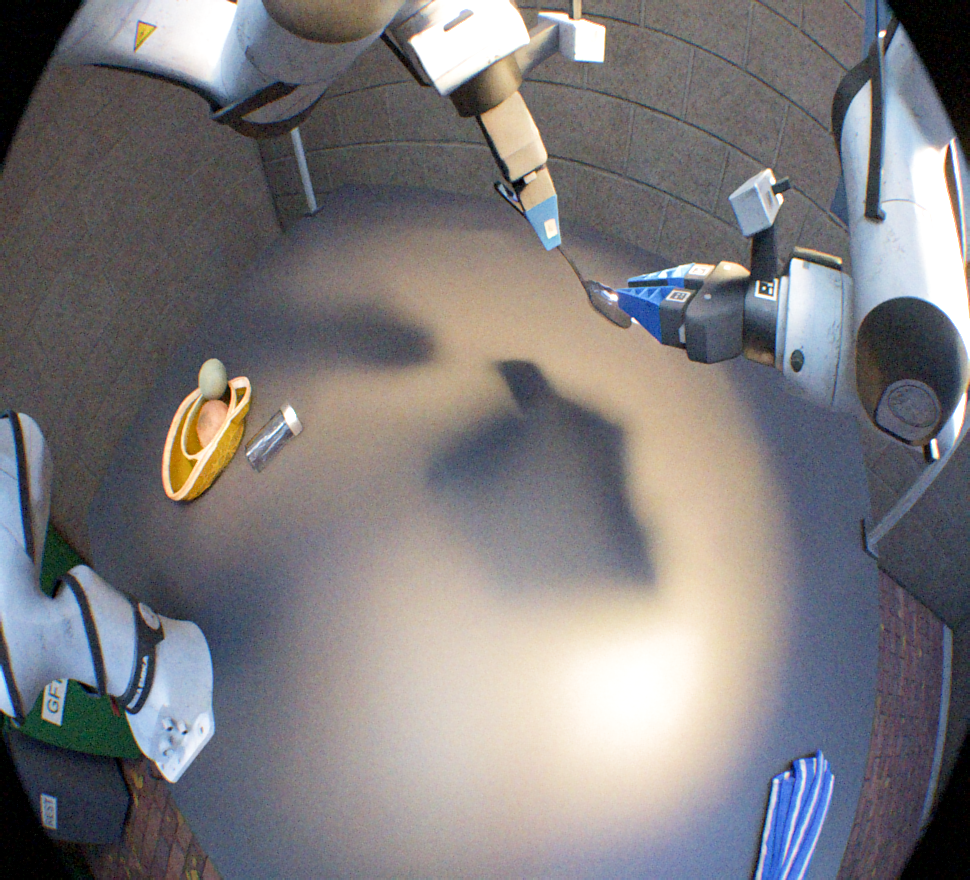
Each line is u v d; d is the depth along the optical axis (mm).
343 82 950
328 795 272
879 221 57
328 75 132
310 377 563
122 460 502
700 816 235
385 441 491
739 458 453
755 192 138
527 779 287
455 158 1055
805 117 389
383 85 930
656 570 386
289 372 574
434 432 495
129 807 491
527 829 260
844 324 122
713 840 214
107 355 832
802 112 387
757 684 296
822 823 142
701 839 219
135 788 572
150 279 980
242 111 134
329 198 986
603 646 350
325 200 982
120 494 456
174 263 1092
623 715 311
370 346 589
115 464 497
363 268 721
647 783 269
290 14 75
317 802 266
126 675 178
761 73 405
